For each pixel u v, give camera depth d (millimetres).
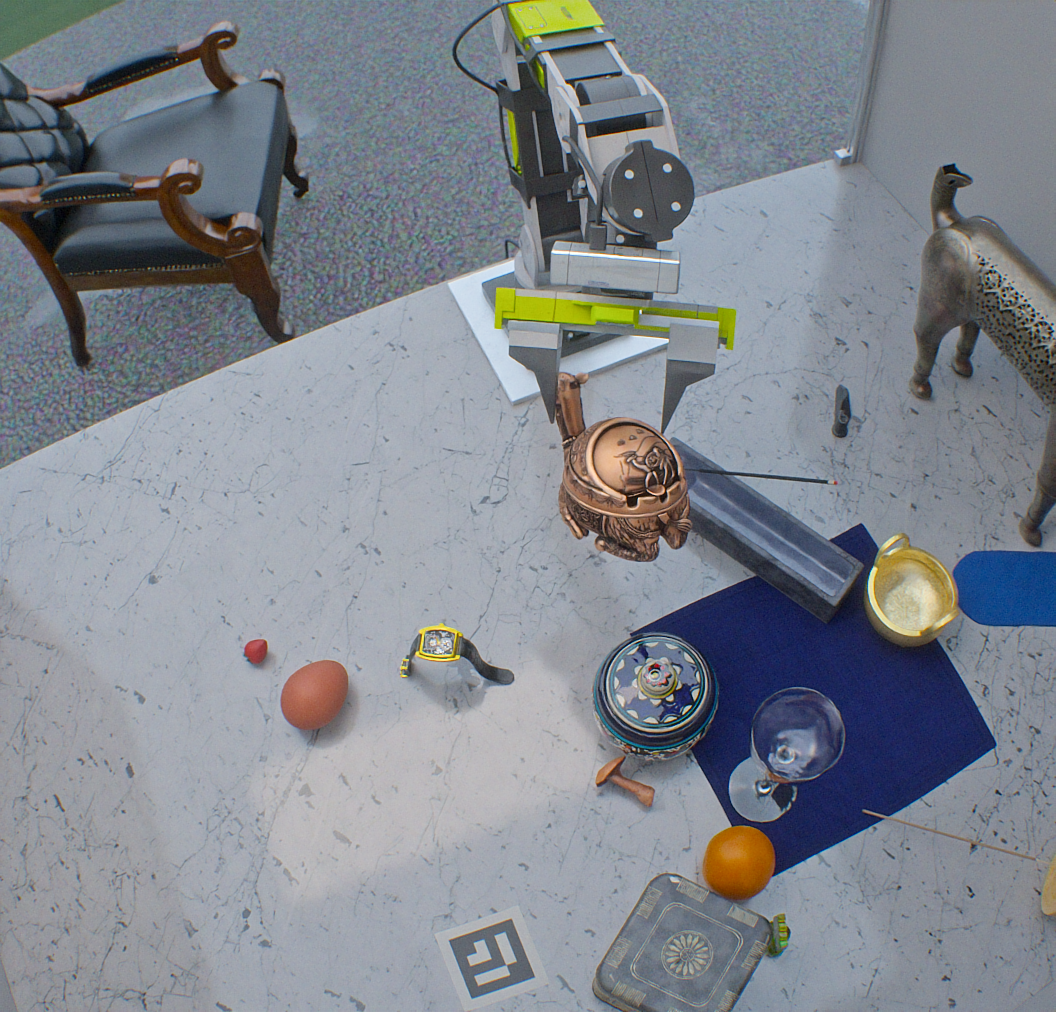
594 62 744
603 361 1169
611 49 750
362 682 997
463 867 896
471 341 1208
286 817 928
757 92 2825
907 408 1122
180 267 2106
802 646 983
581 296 746
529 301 771
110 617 1050
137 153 2132
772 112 2769
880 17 1111
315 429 1158
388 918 873
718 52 2947
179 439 1166
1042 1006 695
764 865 814
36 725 987
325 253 2557
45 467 1162
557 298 767
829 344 1176
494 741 958
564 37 768
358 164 2738
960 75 1038
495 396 1164
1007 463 1075
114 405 2354
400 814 925
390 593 1046
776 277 1235
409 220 2596
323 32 3156
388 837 914
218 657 1019
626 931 684
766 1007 802
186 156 2095
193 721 984
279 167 2293
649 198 669
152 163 2096
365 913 876
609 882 879
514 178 1021
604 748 947
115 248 2057
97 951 857
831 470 1086
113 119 3018
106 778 954
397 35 3099
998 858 847
